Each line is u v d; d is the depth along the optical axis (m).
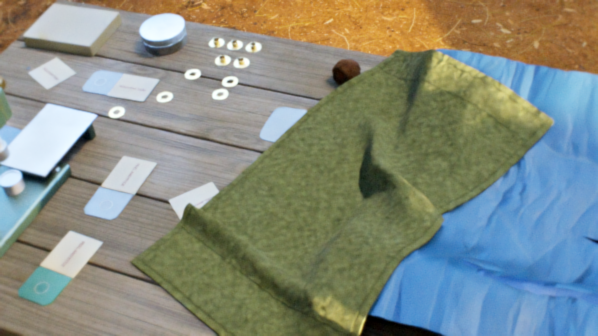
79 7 1.796
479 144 1.357
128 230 1.380
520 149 1.340
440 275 1.168
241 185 1.415
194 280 1.290
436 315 1.127
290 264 1.289
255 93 1.579
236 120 1.533
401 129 1.442
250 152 1.473
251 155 1.467
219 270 1.298
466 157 1.347
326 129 1.484
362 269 1.192
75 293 1.303
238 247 1.298
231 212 1.376
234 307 1.247
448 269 1.174
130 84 1.634
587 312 1.104
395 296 1.156
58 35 1.734
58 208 1.432
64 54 1.731
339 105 1.524
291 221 1.349
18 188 1.430
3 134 1.578
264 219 1.357
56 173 1.458
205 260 1.314
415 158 1.376
